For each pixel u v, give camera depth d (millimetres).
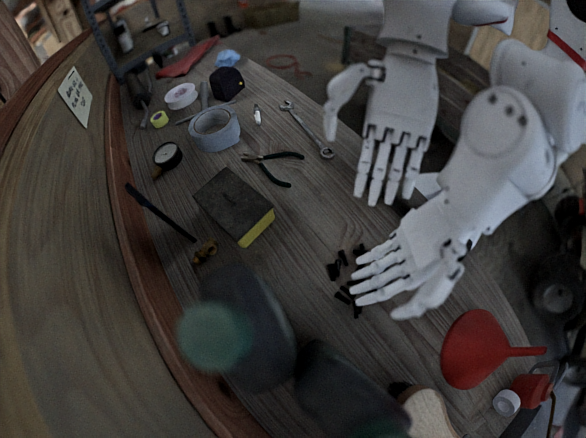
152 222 376
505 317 272
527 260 1138
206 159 434
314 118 476
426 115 190
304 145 440
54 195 154
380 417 97
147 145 467
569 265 605
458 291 306
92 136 316
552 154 97
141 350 180
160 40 757
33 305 70
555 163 96
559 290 717
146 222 373
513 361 227
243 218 318
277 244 353
